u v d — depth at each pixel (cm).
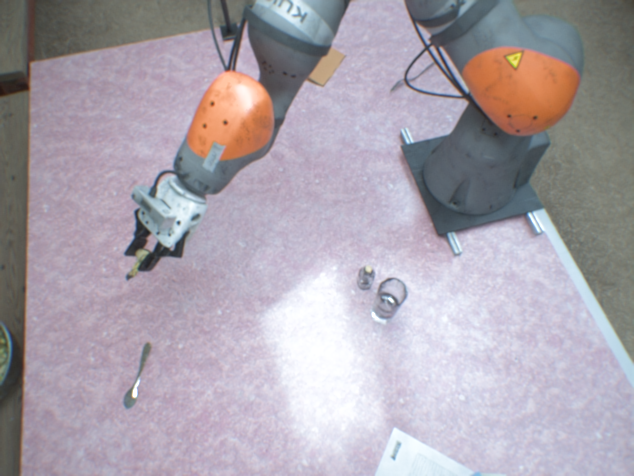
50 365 99.6
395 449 90.7
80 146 125.9
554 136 210.3
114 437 92.9
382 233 112.1
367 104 130.5
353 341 100.4
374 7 148.6
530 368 97.2
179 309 104.6
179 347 100.7
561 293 104.4
